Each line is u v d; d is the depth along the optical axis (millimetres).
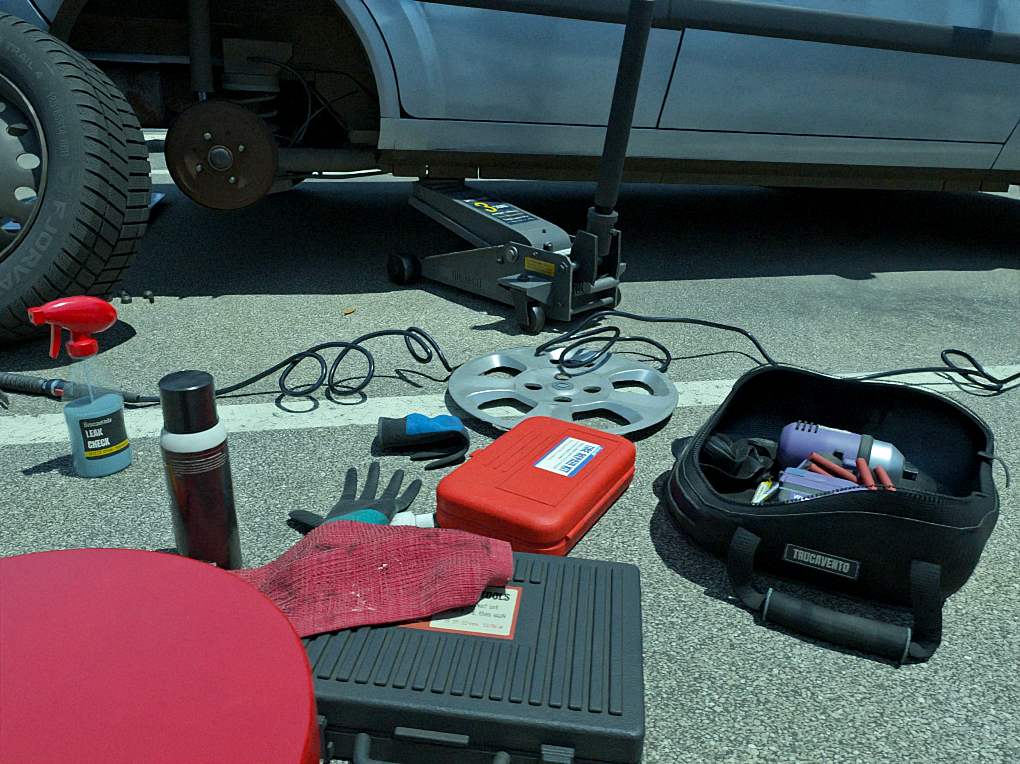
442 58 1707
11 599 402
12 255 1360
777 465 1144
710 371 1504
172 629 385
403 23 1650
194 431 802
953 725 717
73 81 1349
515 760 636
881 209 3191
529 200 3161
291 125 2986
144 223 1489
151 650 371
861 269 2268
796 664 783
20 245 1362
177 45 1869
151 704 341
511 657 685
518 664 672
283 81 2801
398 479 1069
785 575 900
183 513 830
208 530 841
